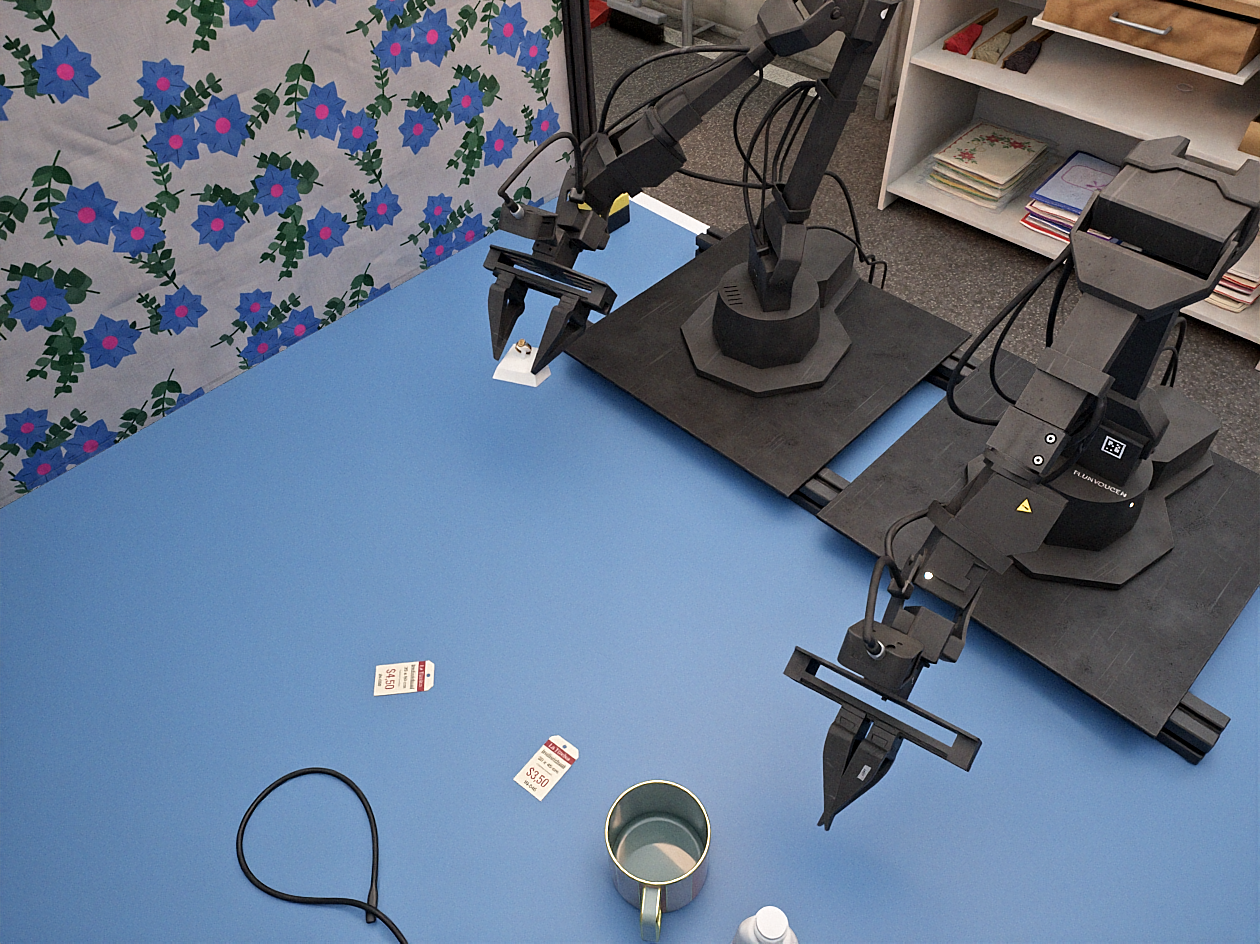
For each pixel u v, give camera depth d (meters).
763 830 0.862
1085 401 0.703
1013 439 0.716
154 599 1.061
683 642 0.997
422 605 1.042
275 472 1.184
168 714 0.965
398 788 0.903
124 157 1.056
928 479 1.073
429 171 1.365
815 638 0.994
